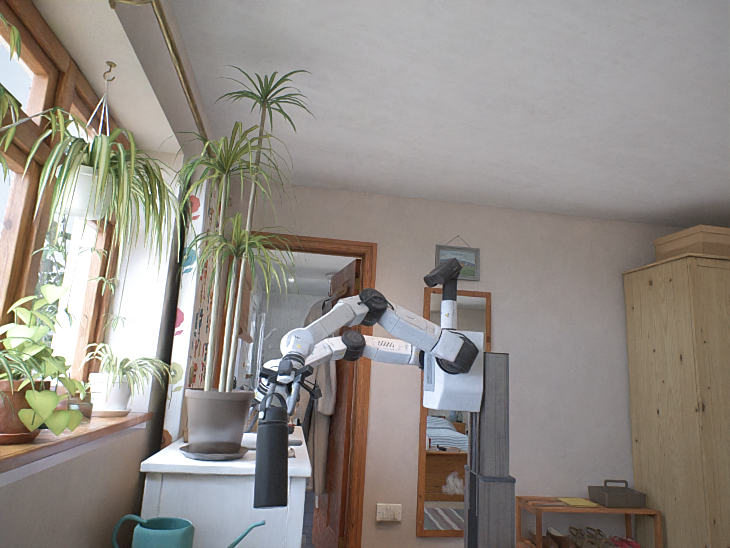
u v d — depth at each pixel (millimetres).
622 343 3307
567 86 1964
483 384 1893
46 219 1314
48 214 1323
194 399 1449
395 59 1859
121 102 1606
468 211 3321
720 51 1713
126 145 1854
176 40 1731
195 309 1957
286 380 1262
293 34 1755
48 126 1322
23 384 974
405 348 2176
